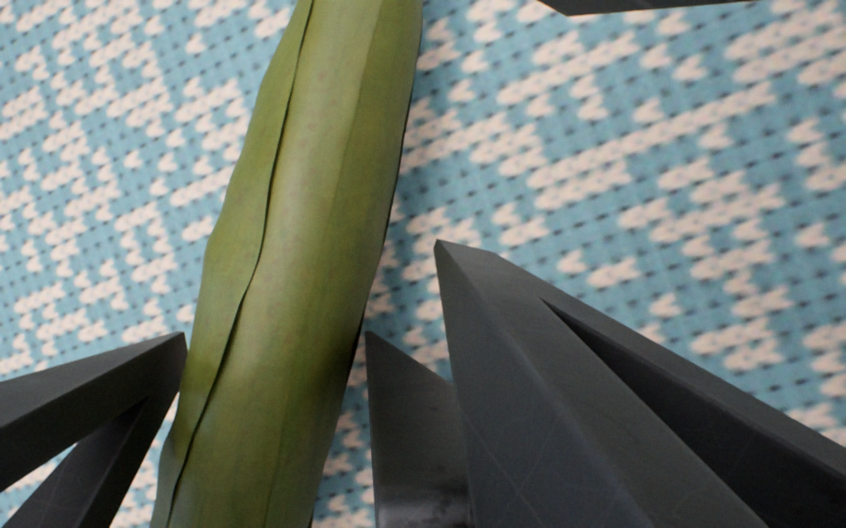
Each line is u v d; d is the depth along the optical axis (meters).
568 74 0.133
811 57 0.119
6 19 0.179
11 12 0.178
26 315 0.186
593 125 0.132
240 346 0.121
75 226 0.177
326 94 0.118
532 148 0.137
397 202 0.147
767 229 0.124
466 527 0.067
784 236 0.123
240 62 0.157
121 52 0.168
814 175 0.121
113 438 0.121
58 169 0.177
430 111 0.143
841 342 0.122
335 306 0.123
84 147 0.174
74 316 0.180
